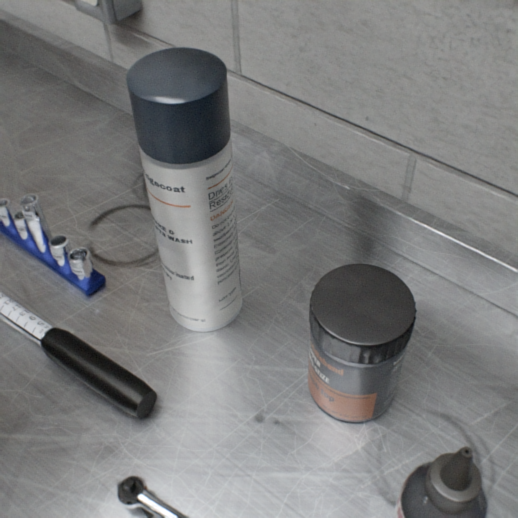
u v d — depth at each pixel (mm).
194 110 410
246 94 678
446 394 527
